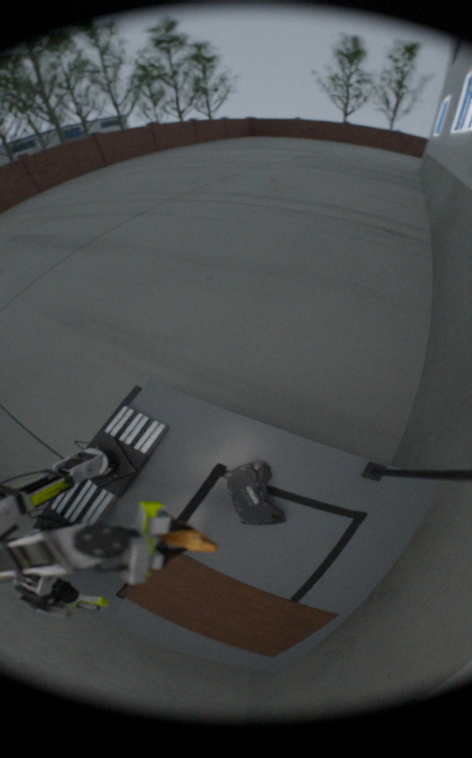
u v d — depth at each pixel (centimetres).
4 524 23.1
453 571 37.5
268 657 26.4
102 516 57.5
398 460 129.8
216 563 51.1
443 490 75.3
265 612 39.8
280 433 72.5
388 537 52.2
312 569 48.7
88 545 20.4
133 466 63.1
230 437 72.5
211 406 77.9
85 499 58.1
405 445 133.6
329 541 53.6
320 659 28.8
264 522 53.0
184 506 61.3
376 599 50.0
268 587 45.8
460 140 162.8
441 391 126.9
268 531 56.7
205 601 42.6
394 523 54.6
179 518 59.2
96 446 65.1
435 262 232.2
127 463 62.9
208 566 50.5
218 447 70.9
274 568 49.7
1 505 24.6
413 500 57.9
